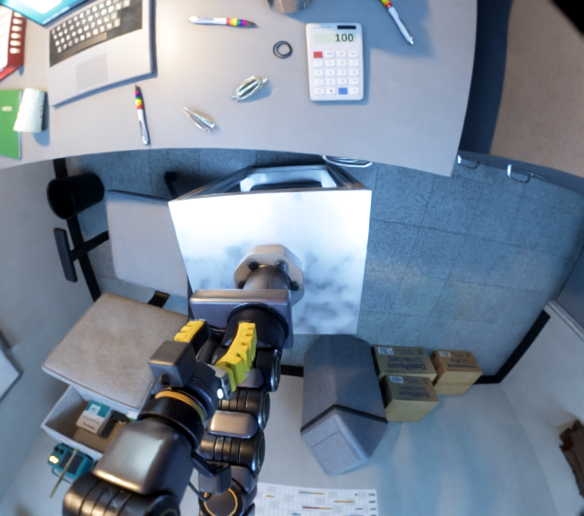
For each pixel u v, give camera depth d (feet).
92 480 0.276
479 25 1.298
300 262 1.756
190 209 1.684
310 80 1.228
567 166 0.851
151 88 1.340
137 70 1.233
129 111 1.425
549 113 0.900
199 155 3.766
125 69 1.226
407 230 4.030
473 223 3.773
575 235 3.415
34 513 2.119
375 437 3.380
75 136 1.525
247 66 1.248
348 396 3.876
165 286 3.325
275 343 1.144
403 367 4.879
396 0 0.917
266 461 4.035
